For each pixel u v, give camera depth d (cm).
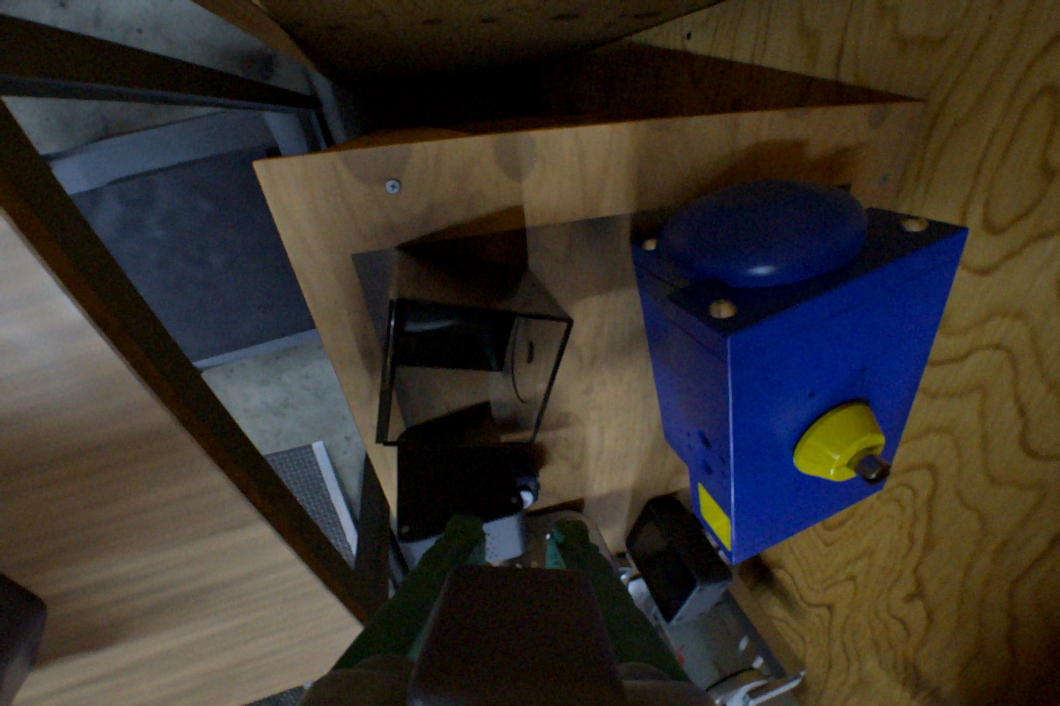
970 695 30.7
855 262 16.6
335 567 35.3
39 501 22.0
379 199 20.2
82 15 73.0
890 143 26.9
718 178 24.7
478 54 65.7
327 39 43.5
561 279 25.3
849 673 42.6
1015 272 23.8
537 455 32.7
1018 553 26.2
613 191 23.4
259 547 28.2
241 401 122.0
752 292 17.2
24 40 18.2
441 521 21.3
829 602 43.6
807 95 34.4
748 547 25.4
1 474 20.6
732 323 16.0
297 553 29.8
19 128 17.2
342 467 145.0
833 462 19.4
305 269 20.9
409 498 22.7
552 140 21.1
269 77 86.3
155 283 78.5
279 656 35.3
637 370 31.0
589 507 38.2
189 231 75.8
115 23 75.0
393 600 12.9
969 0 22.9
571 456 33.9
